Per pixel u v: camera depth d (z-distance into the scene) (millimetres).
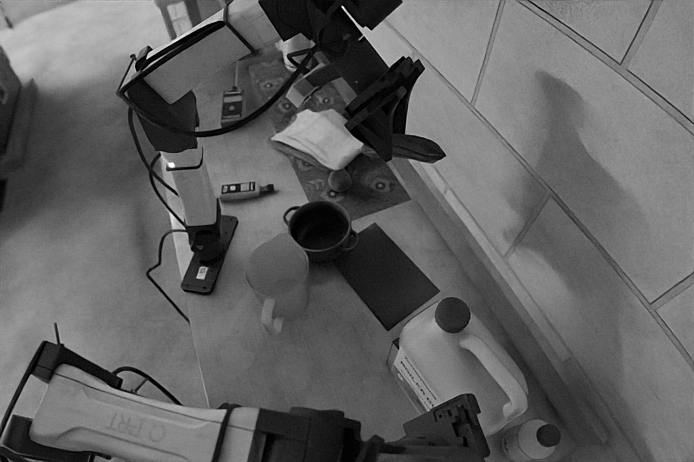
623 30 358
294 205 935
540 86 494
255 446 272
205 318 767
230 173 1000
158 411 273
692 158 334
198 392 1516
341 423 290
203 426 266
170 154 571
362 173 994
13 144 2299
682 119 331
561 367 622
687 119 327
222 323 761
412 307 773
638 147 388
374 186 967
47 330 1659
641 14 333
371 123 528
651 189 388
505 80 552
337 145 1018
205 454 255
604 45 385
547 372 646
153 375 1553
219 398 677
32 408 1450
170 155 572
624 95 384
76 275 1832
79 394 277
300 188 967
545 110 500
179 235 887
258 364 713
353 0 450
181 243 874
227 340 741
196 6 1251
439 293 794
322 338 741
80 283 1806
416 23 720
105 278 1823
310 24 444
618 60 376
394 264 831
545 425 520
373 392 682
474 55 598
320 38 465
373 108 494
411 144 517
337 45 480
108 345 1626
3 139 2225
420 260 841
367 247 858
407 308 772
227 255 854
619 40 366
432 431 364
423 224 897
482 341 471
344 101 1170
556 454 609
